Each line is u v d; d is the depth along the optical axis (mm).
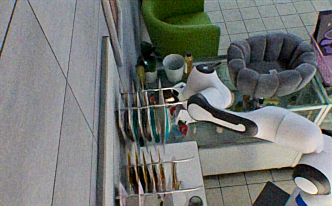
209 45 2588
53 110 501
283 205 1540
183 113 1256
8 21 380
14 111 371
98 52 933
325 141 946
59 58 560
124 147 1107
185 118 1278
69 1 670
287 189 2371
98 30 972
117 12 1460
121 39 1385
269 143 2032
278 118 953
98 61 918
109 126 859
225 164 2236
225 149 2049
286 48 1771
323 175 894
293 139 922
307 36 3284
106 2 1077
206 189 2416
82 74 713
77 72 672
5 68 360
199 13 2926
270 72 1798
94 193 704
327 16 1762
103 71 934
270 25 3420
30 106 417
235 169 2322
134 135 1025
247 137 2063
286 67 1817
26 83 412
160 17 2888
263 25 3428
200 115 1056
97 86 865
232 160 2192
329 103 1732
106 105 860
